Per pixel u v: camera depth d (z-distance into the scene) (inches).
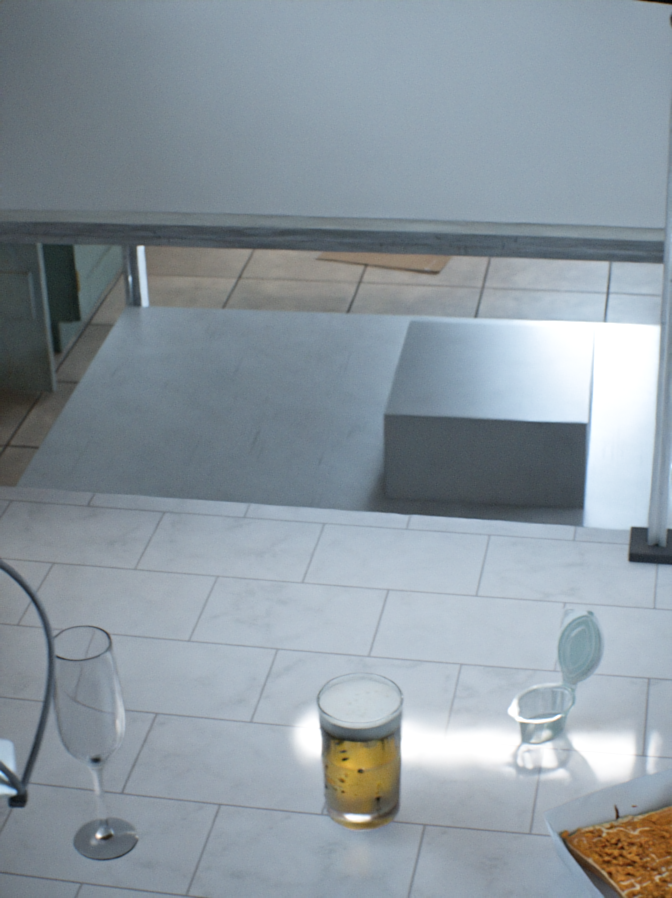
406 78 97.78
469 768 67.09
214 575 79.22
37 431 152.68
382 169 100.50
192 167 102.20
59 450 130.58
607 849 61.48
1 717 70.59
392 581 78.38
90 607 77.28
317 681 72.19
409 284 176.94
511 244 102.44
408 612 76.26
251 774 67.18
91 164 103.06
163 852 63.45
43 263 161.55
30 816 65.30
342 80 98.40
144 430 132.84
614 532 81.27
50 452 130.36
